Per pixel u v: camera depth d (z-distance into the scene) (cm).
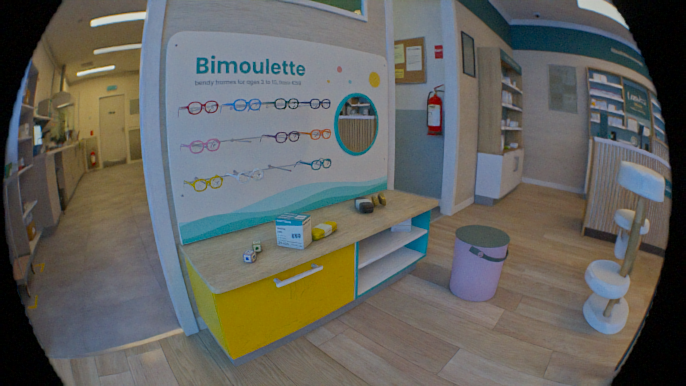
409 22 284.3
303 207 146.9
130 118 679.2
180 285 110.4
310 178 146.8
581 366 72.3
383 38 169.7
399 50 301.9
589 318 98.9
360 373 100.1
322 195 154.1
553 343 95.2
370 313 138.9
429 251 203.9
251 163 123.2
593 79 269.6
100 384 66.0
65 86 448.2
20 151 146.0
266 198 131.4
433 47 272.2
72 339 83.2
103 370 75.4
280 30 122.2
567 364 78.4
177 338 111.6
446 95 254.2
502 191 298.3
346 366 104.2
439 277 168.7
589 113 290.4
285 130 131.8
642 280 103.5
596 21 214.8
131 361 88.7
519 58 375.5
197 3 92.6
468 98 268.0
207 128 106.7
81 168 512.0
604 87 270.7
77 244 190.9
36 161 174.6
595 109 295.1
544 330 106.0
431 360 103.8
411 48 290.3
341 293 127.2
